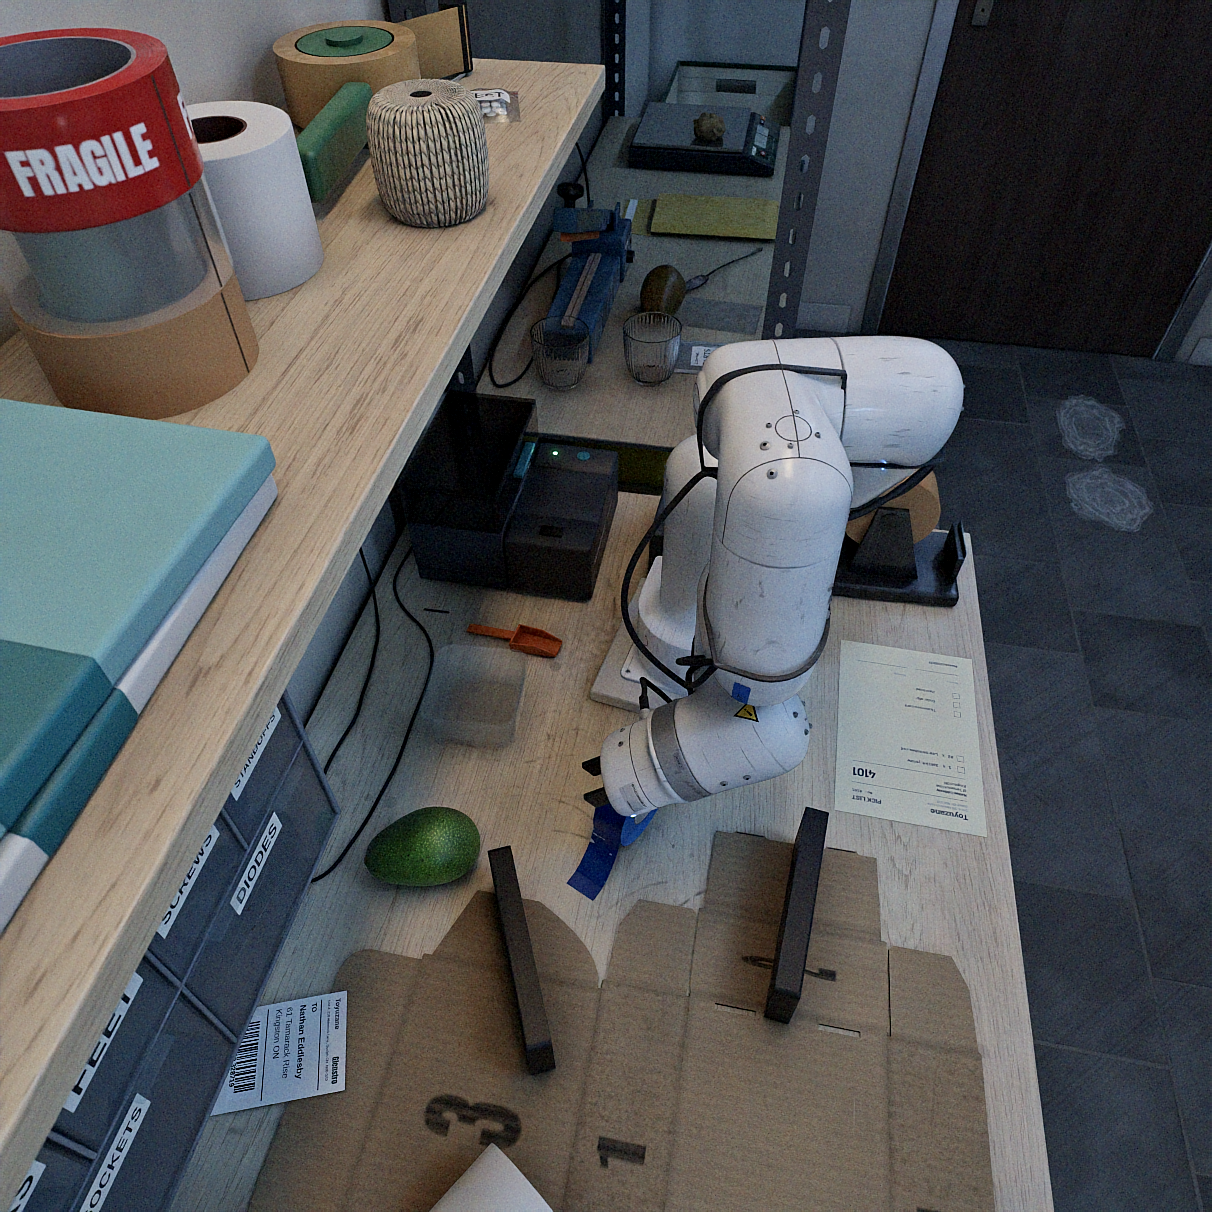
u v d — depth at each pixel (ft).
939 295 9.625
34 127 1.153
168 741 1.049
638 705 3.014
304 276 1.772
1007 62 7.963
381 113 1.787
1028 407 9.126
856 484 2.301
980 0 7.660
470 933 2.538
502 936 2.531
